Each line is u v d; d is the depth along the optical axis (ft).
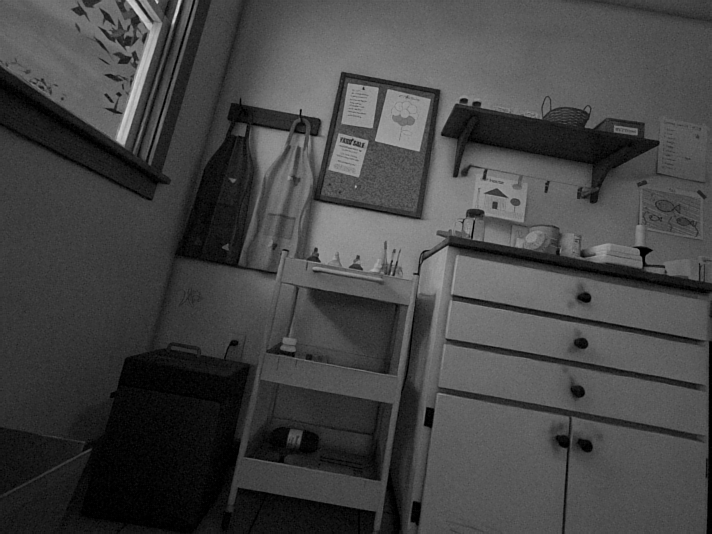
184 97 3.959
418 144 4.708
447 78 4.929
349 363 4.100
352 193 4.567
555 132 4.205
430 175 4.687
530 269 3.124
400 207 4.560
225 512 2.927
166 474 2.858
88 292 3.070
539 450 2.883
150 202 3.695
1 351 2.410
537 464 2.865
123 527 2.764
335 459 3.701
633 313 3.094
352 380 3.090
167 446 2.891
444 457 2.848
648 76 5.050
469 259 3.118
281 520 3.151
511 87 4.944
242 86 4.796
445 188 4.666
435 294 3.342
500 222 4.619
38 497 1.234
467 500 2.803
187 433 2.912
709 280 3.790
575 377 2.987
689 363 3.042
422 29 5.041
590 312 3.082
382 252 4.497
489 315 3.045
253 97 4.775
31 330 2.600
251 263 4.378
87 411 3.336
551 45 5.076
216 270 4.384
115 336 3.529
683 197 4.766
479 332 3.019
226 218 4.403
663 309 3.110
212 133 4.671
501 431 2.896
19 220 2.363
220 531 2.885
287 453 3.527
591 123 4.899
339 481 2.956
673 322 3.095
